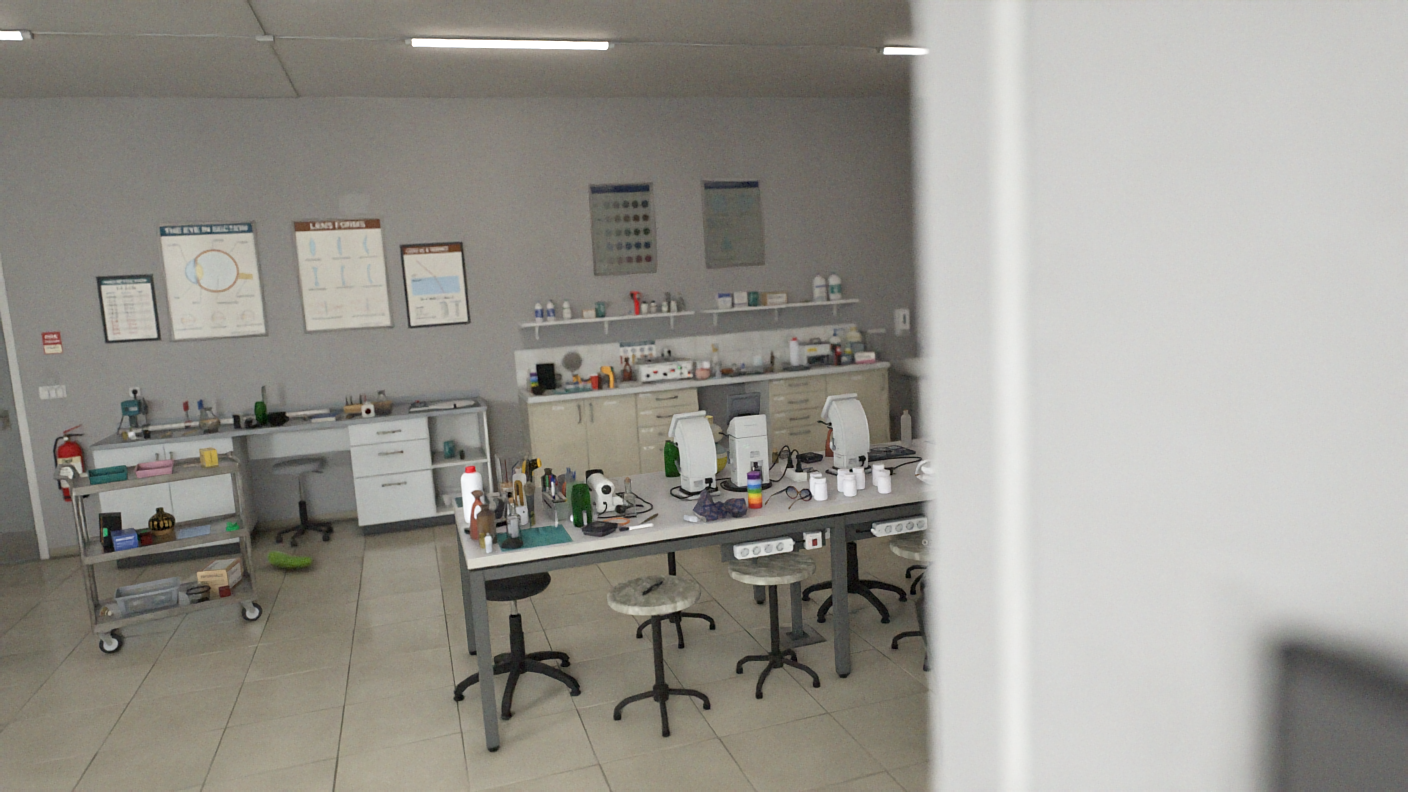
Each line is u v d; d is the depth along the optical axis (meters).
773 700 3.758
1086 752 0.835
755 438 4.119
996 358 0.904
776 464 4.626
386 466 6.513
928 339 1.018
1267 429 0.625
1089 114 0.753
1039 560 0.872
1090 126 0.753
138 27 4.699
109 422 6.497
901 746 3.350
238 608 5.226
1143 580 0.747
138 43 4.994
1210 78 0.640
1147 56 0.691
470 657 4.362
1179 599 0.713
